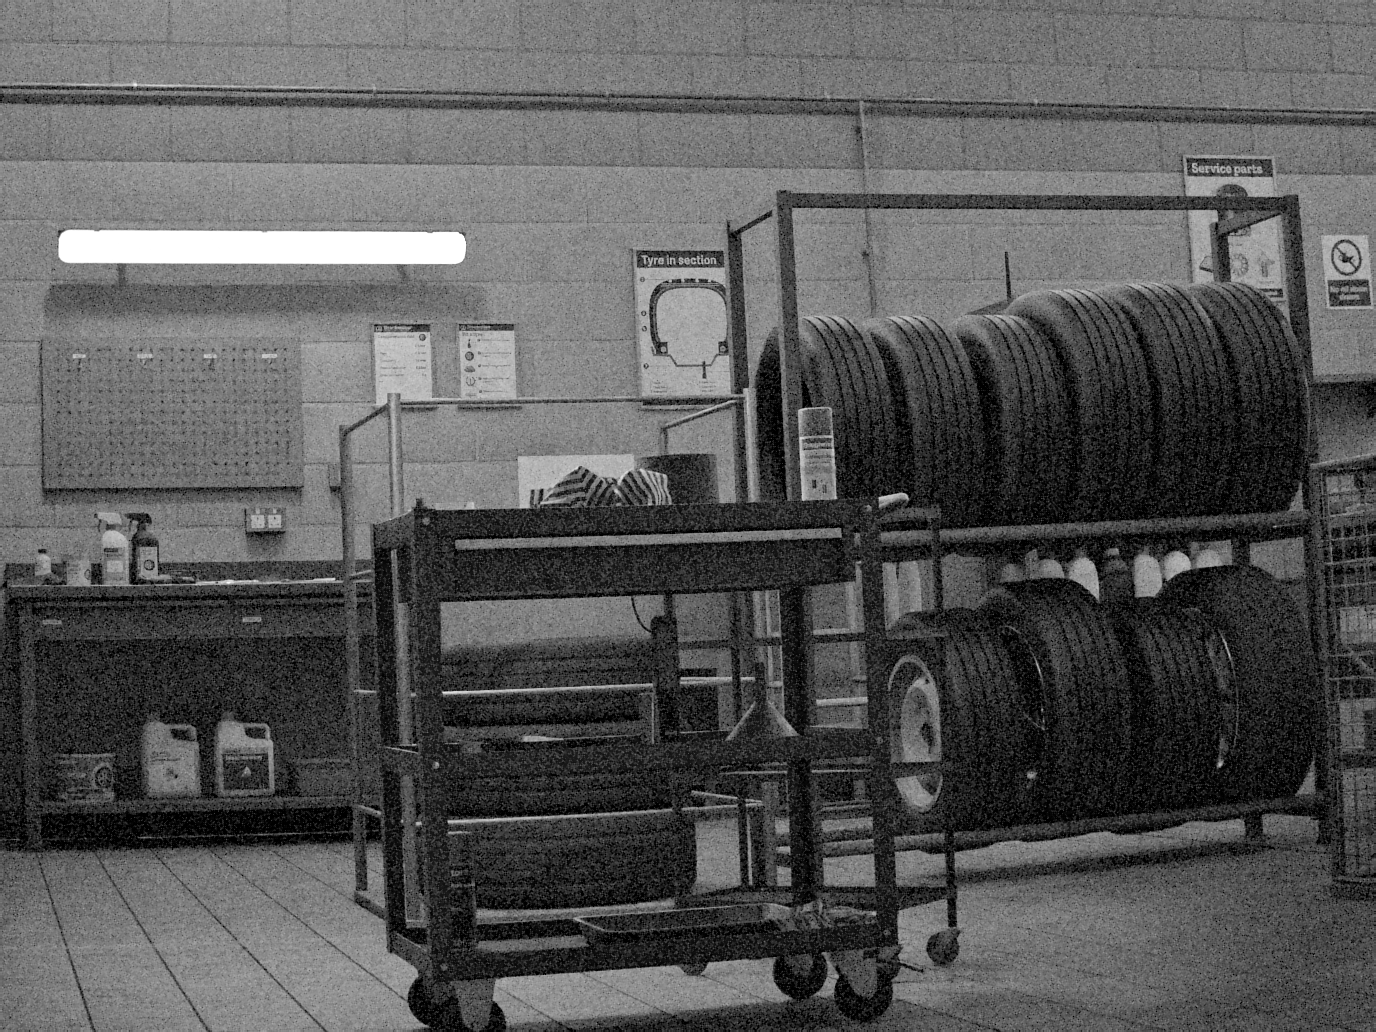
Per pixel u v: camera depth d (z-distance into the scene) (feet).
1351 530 22.173
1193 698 19.647
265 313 29.400
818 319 20.213
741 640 14.917
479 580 12.464
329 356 29.500
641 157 30.995
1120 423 19.833
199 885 21.757
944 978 14.014
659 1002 13.711
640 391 30.364
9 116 29.051
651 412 30.388
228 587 26.528
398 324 29.766
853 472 19.315
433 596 12.293
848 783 30.082
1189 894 17.306
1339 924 14.782
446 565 12.364
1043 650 19.567
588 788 18.447
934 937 14.666
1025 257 32.081
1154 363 20.138
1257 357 20.308
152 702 28.158
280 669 28.620
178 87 29.475
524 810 18.449
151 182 29.347
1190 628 20.092
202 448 28.795
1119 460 19.858
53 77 29.276
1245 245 32.953
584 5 31.185
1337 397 32.912
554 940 13.247
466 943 12.888
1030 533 19.868
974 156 32.167
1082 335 20.101
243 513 28.871
